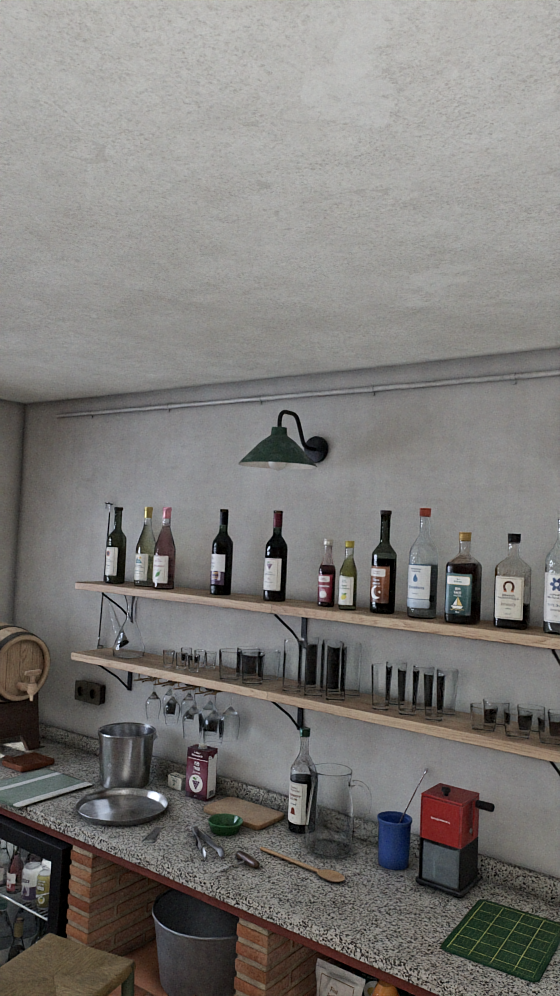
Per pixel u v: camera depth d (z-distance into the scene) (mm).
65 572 3329
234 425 2803
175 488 2963
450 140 1047
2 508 3479
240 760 2698
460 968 1691
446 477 2294
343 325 1984
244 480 2760
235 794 2676
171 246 1484
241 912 1988
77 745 3185
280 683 2510
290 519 2628
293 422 2644
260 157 1117
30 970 2074
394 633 2368
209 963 2186
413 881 2101
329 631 2509
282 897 1974
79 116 1030
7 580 3506
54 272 1672
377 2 787
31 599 3460
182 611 2905
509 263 1494
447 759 2243
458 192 1201
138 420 3109
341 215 1304
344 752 2450
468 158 1094
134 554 3079
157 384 2924
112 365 2614
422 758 2290
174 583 2938
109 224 1391
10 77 949
